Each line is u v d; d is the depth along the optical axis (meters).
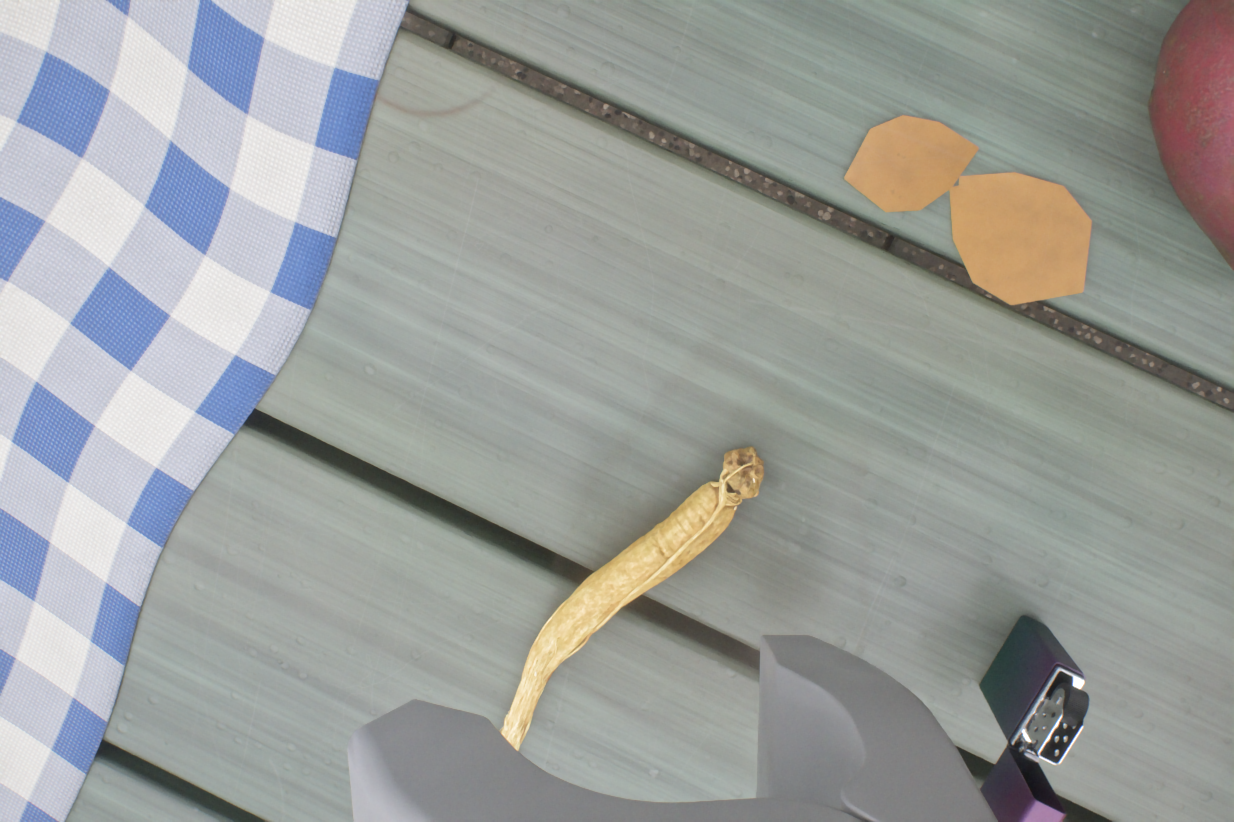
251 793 0.369
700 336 0.321
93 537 0.358
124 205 0.336
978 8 0.295
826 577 0.329
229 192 0.331
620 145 0.314
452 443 0.337
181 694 0.366
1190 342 0.303
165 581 0.359
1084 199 0.300
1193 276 0.300
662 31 0.307
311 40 0.319
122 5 0.325
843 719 0.193
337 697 0.358
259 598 0.355
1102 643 0.321
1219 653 0.317
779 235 0.313
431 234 0.326
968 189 0.303
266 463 0.346
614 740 0.348
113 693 0.367
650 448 0.329
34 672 0.370
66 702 0.370
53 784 0.377
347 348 0.336
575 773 0.352
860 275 0.312
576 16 0.309
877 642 0.330
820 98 0.304
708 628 0.355
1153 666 0.321
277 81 0.323
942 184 0.302
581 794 0.168
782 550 0.329
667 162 0.313
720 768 0.345
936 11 0.296
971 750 0.333
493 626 0.346
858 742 0.183
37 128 0.336
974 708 0.330
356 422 0.340
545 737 0.351
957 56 0.297
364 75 0.319
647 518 0.333
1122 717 0.324
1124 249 0.301
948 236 0.306
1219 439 0.307
